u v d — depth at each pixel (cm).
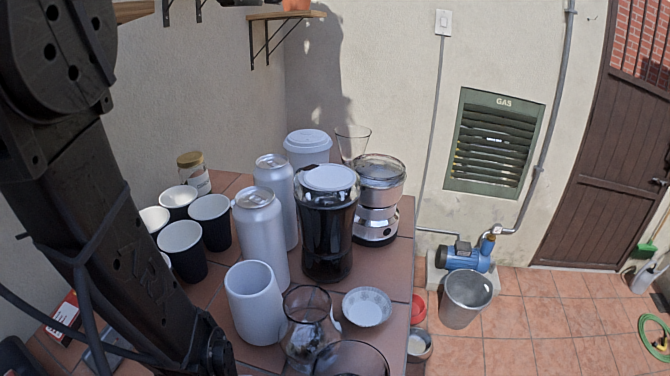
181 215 49.0
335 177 38.7
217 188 70.7
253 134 112.5
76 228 8.7
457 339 118.9
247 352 34.6
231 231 56.7
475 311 111.0
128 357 13.6
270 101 122.4
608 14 70.8
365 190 47.6
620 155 102.8
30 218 7.9
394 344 36.1
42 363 24.3
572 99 98.9
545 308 125.9
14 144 5.2
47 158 7.1
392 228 52.4
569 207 128.6
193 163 59.0
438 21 101.5
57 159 7.4
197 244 41.4
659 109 80.5
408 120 129.4
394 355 34.6
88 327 8.1
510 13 90.0
